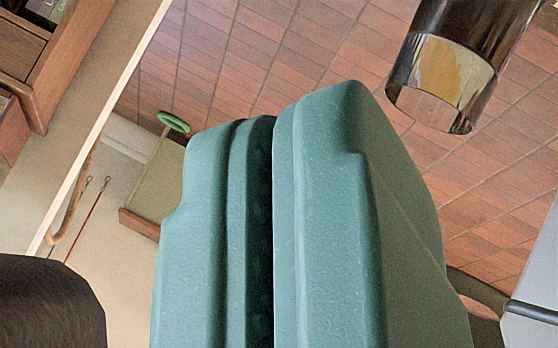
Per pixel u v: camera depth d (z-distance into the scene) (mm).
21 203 2816
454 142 3644
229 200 146
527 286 2407
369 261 130
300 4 3192
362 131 149
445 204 4350
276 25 3438
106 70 2901
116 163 5634
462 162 3790
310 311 128
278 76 3885
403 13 2913
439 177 4069
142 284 5545
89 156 3124
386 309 127
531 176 3584
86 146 2919
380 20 3027
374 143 152
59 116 2866
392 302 130
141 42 2949
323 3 3106
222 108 4610
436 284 152
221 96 4453
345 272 130
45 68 2483
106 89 2893
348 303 127
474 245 4704
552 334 2310
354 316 126
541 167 3464
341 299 128
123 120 5658
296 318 129
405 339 130
